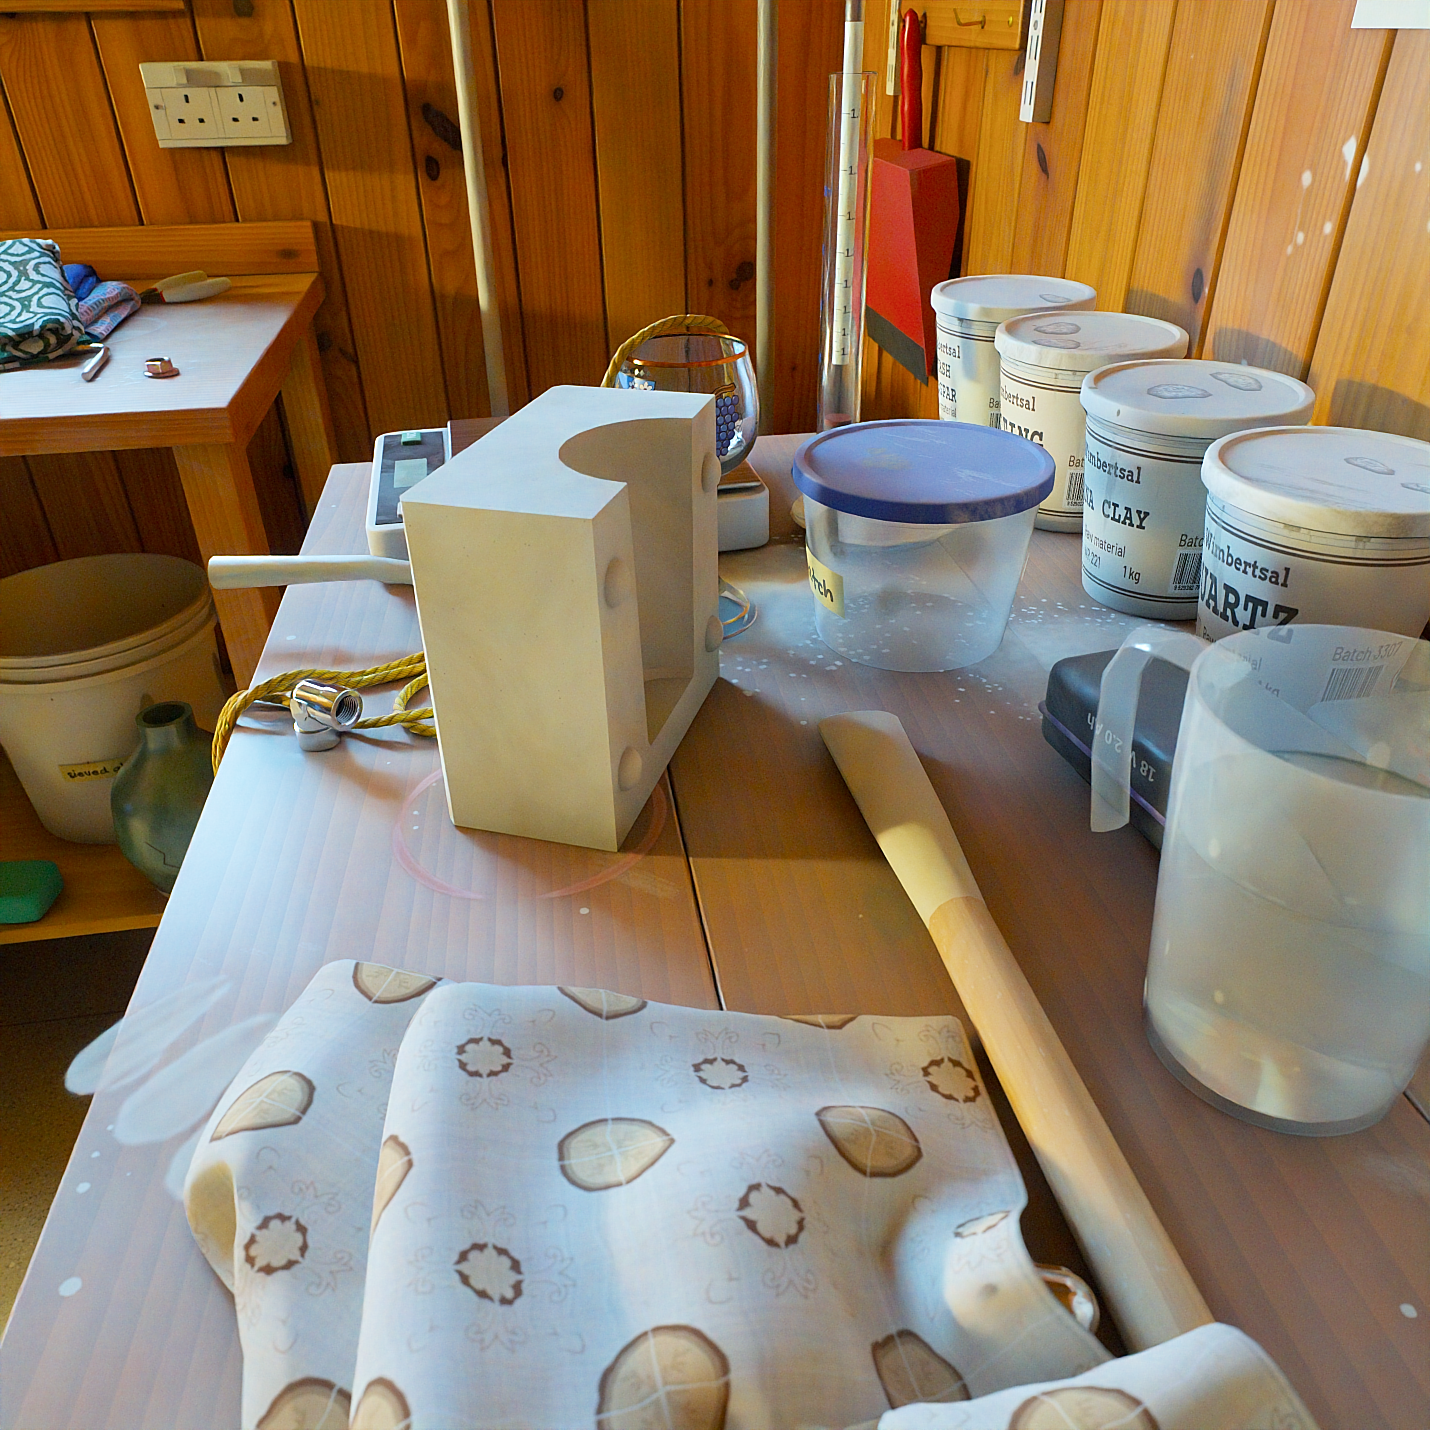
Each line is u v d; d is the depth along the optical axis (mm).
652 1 1398
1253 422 549
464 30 1353
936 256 1174
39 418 954
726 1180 282
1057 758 510
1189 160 768
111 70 1352
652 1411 242
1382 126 597
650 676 530
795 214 1546
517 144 1454
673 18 1410
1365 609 471
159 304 1325
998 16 998
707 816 478
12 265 1141
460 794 465
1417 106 573
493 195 1479
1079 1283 267
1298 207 666
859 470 560
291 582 620
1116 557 615
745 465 717
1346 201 629
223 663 1753
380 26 1369
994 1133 329
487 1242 273
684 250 1551
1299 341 676
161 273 1452
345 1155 317
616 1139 310
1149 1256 284
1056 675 483
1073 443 690
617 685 431
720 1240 268
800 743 524
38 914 1261
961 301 777
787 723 539
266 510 1643
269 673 591
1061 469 702
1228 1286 299
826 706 552
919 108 1203
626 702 443
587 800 447
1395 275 597
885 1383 260
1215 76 732
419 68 1396
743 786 496
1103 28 863
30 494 1584
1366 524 446
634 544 500
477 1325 252
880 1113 322
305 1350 268
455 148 1445
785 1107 317
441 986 381
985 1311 260
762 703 556
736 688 568
